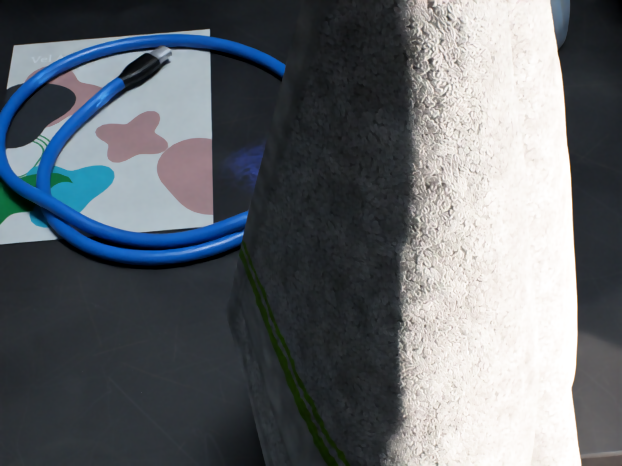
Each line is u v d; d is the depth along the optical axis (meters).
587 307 0.601
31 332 0.607
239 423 0.563
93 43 0.771
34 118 0.722
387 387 0.393
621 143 0.683
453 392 0.389
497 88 0.332
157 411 0.570
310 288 0.402
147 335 0.602
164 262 0.629
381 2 0.320
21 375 0.589
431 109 0.331
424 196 0.348
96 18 0.792
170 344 0.597
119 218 0.660
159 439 0.559
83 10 0.799
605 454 0.542
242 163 0.687
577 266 0.620
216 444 0.555
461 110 0.331
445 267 0.361
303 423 0.440
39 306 0.619
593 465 0.546
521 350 0.395
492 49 0.324
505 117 0.340
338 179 0.365
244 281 0.465
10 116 0.716
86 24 0.787
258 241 0.432
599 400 0.562
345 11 0.328
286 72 0.361
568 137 0.689
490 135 0.338
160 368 0.587
